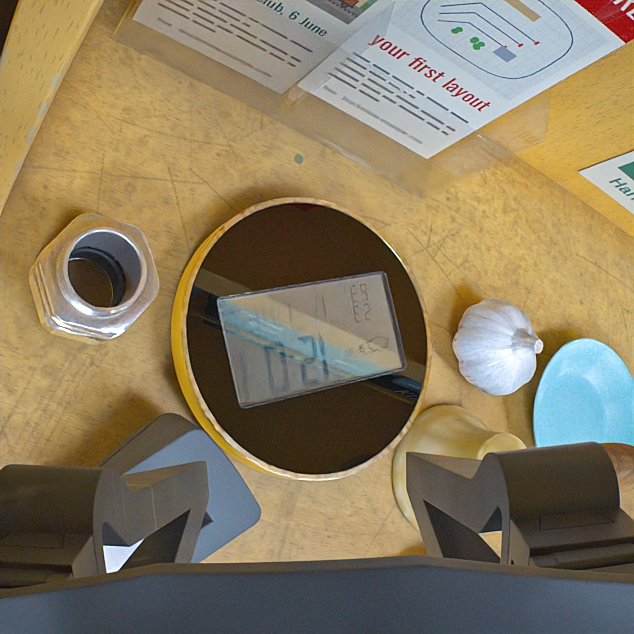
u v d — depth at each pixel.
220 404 0.375
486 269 0.504
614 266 0.575
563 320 0.535
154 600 0.078
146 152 0.400
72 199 0.376
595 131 0.480
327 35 0.381
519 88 0.405
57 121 0.378
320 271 0.414
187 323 0.373
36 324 0.358
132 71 0.402
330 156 0.457
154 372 0.384
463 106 0.433
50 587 0.079
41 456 0.349
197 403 0.371
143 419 0.378
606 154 0.500
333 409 0.405
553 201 0.550
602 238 0.572
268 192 0.433
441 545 0.162
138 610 0.078
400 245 0.472
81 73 0.388
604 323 0.558
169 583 0.077
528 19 0.355
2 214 0.357
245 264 0.393
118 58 0.399
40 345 0.358
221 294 0.384
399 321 0.435
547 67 0.384
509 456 0.123
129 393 0.376
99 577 0.079
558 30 0.356
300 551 0.408
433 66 0.407
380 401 0.420
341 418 0.407
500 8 0.353
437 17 0.371
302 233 0.413
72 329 0.333
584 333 0.544
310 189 0.447
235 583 0.077
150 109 0.405
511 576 0.077
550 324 0.527
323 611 0.078
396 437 0.422
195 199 0.410
